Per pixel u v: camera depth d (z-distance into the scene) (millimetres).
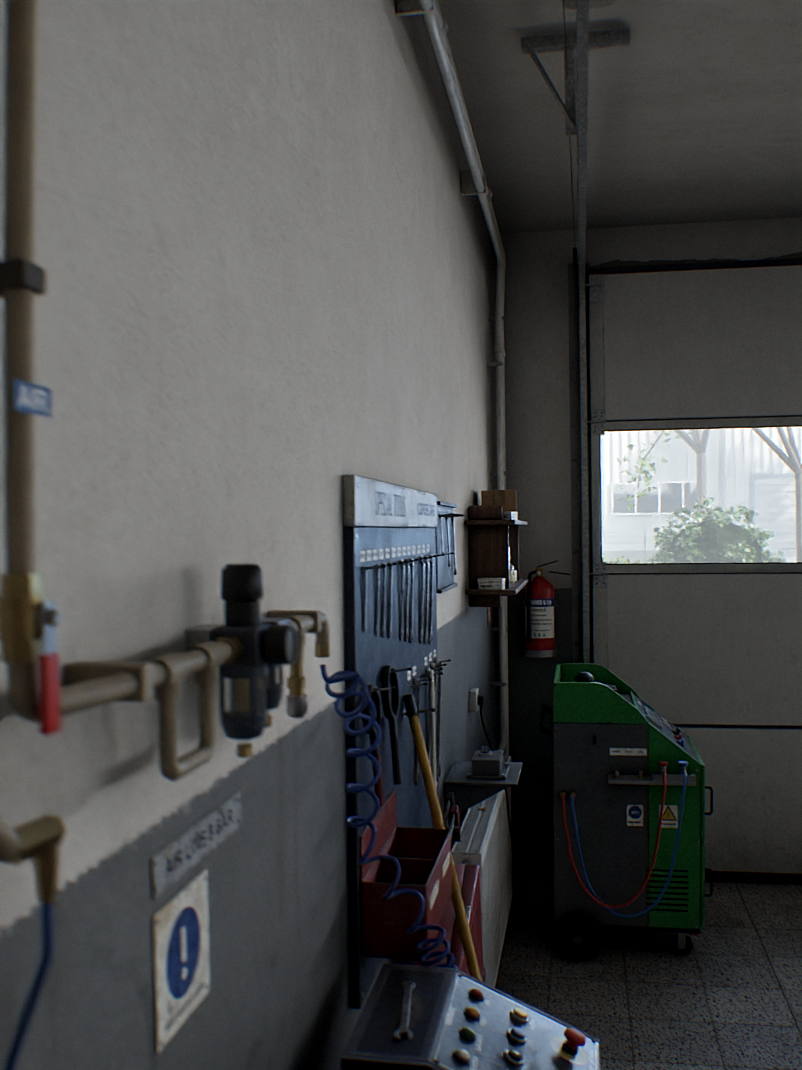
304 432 1615
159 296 1056
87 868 885
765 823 4847
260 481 1389
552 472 5088
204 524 1179
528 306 5105
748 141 3892
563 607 5081
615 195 4539
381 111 2285
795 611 4817
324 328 1749
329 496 1772
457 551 3609
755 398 4846
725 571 4877
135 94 998
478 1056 1526
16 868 772
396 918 1863
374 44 2212
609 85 3392
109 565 938
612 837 4023
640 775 3939
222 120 1248
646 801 3998
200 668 984
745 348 4854
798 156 4048
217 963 1197
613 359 4970
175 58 1099
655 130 3786
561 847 4060
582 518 5058
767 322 4834
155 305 1046
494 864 3517
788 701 4825
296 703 1332
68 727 857
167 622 1069
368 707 1888
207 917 1162
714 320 4880
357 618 1885
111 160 946
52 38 835
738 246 4914
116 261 957
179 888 1089
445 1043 1525
